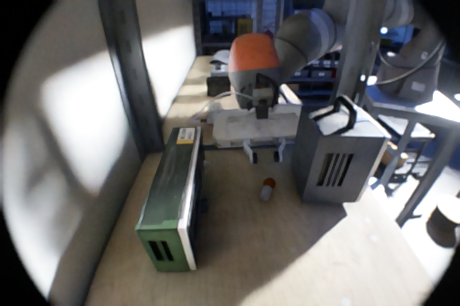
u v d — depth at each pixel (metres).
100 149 0.295
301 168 0.338
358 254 0.270
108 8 0.299
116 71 0.338
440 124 0.677
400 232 0.294
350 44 0.365
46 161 0.192
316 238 0.294
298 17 0.504
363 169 0.292
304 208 0.340
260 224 0.315
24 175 0.162
